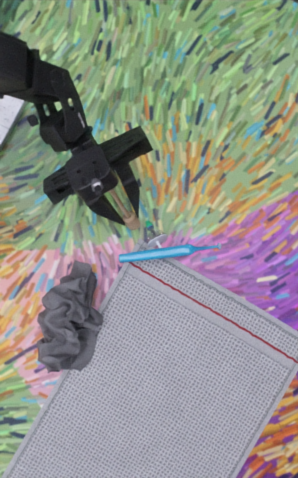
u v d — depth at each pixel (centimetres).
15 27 66.8
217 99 66.5
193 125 66.3
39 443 64.2
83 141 48.5
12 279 65.4
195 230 65.7
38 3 67.0
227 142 66.2
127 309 64.9
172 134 66.2
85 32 66.8
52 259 65.5
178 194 65.9
